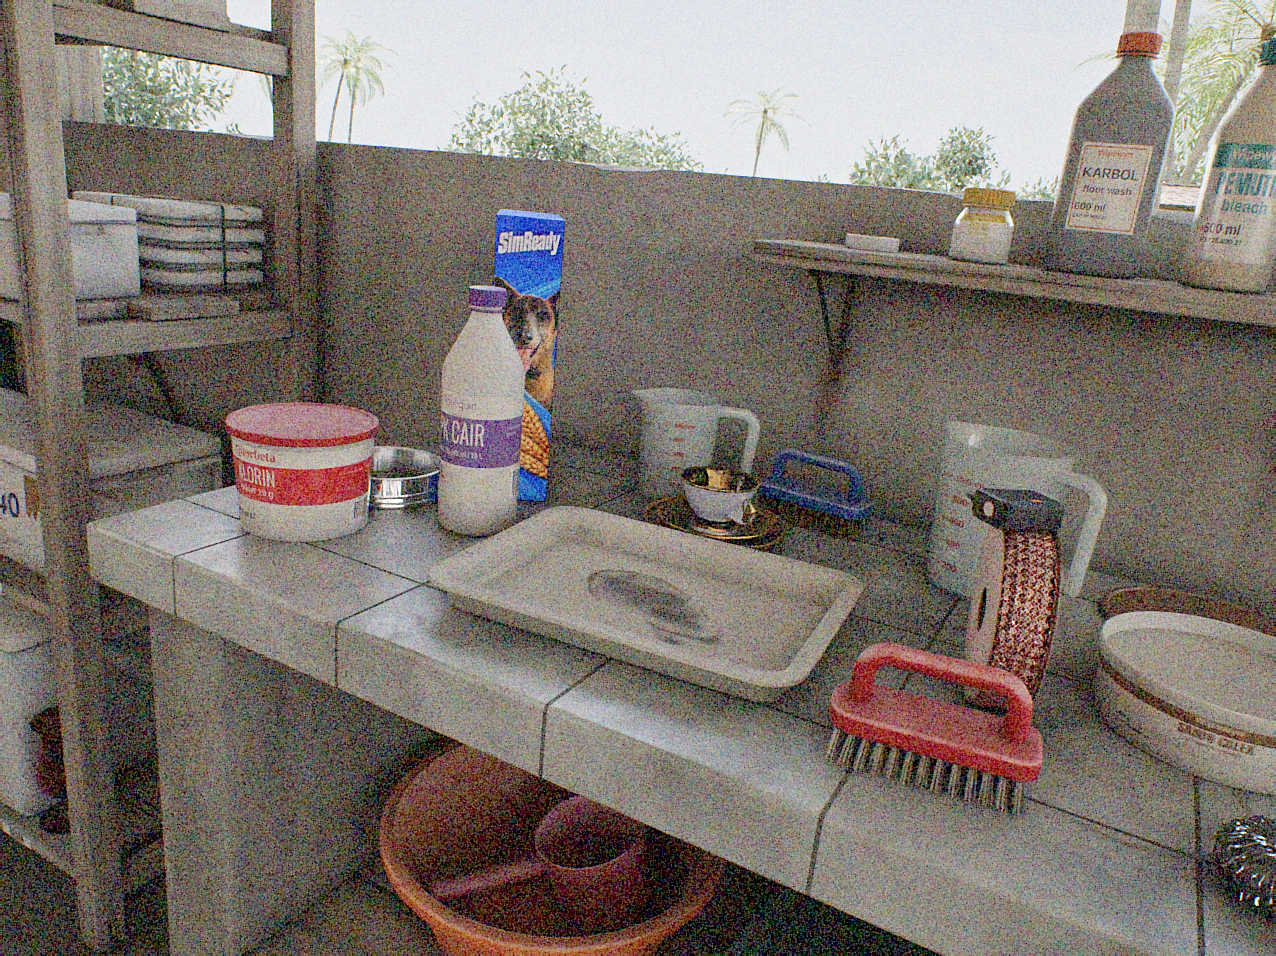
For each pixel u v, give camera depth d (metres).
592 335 1.285
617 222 1.229
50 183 1.108
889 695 0.629
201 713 0.947
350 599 0.783
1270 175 0.783
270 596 0.777
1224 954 0.482
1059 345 1.001
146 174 1.671
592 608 0.800
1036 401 1.024
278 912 1.067
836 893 0.567
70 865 1.403
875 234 1.071
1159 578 1.001
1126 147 0.834
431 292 1.408
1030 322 1.010
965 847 0.546
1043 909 0.506
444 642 0.726
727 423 1.212
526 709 0.660
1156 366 0.961
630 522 0.940
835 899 0.568
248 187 1.551
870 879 0.554
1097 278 0.831
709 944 1.112
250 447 0.861
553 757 0.657
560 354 1.316
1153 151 0.830
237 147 1.549
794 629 0.797
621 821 1.171
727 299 1.176
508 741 0.675
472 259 1.357
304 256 1.454
